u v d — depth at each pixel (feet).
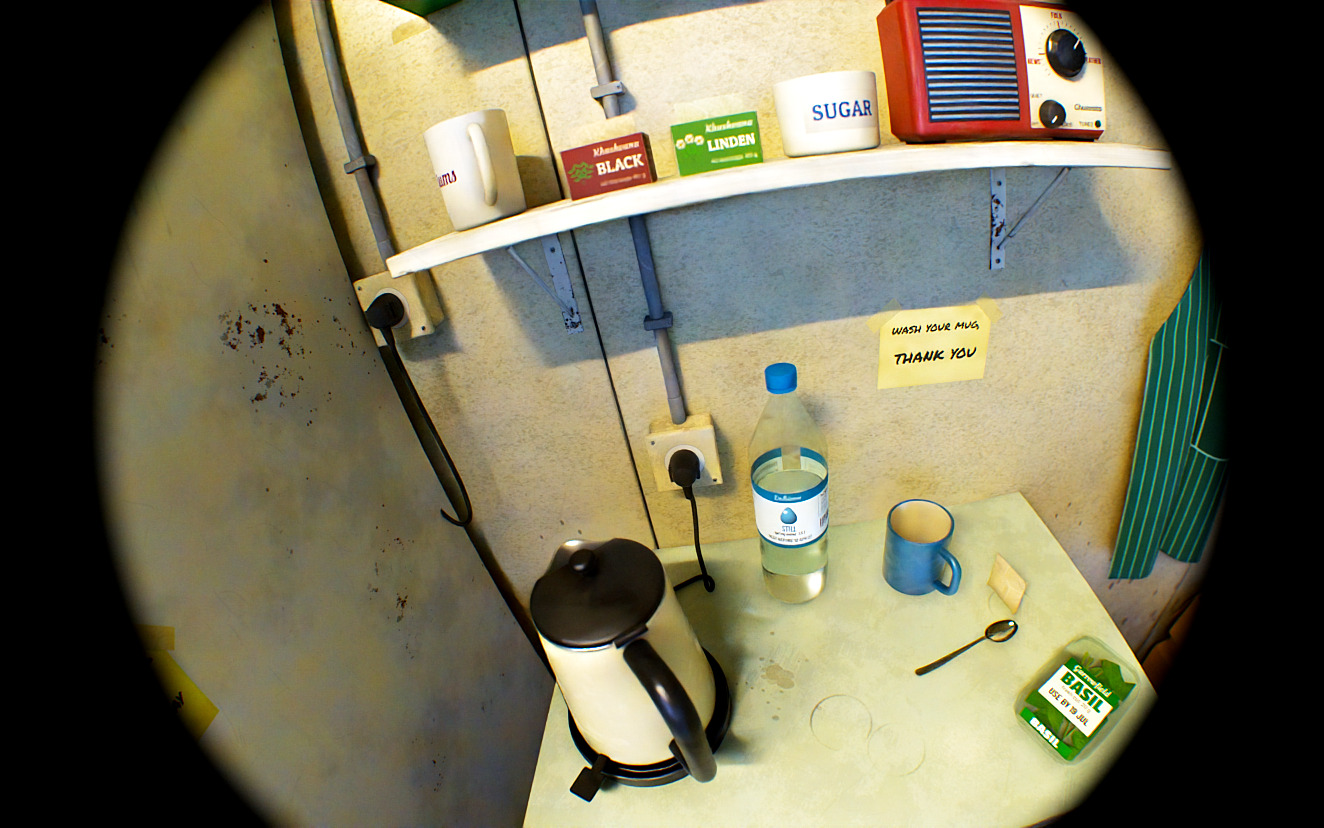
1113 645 1.274
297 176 1.385
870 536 2.122
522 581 2.583
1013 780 1.052
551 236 1.668
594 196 1.216
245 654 0.985
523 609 2.710
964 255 1.604
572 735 1.499
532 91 1.436
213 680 0.860
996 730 1.212
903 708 1.394
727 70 1.377
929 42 0.974
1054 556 1.708
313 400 1.435
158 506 0.829
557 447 2.124
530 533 2.393
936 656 1.522
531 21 1.316
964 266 1.624
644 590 1.222
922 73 1.021
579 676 1.175
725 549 2.268
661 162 1.538
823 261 1.666
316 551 1.343
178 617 0.816
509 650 2.439
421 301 1.672
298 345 1.387
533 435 2.101
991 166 0.961
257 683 0.993
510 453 2.157
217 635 0.915
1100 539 2.263
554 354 1.908
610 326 1.838
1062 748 1.005
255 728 0.933
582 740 1.492
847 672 1.575
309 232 1.454
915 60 1.012
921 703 1.388
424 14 1.274
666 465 1.950
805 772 1.297
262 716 0.970
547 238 1.672
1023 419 1.916
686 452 1.882
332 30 1.296
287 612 1.171
